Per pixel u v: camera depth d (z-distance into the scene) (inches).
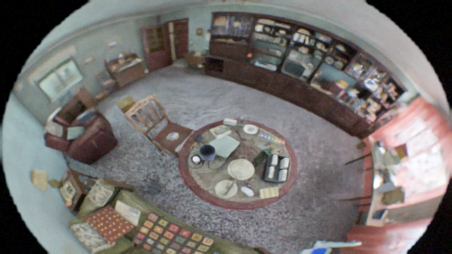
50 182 14.57
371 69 33.54
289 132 81.38
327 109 85.13
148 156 61.81
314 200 55.60
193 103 88.01
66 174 24.68
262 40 62.60
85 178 45.68
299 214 50.87
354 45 26.96
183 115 80.40
